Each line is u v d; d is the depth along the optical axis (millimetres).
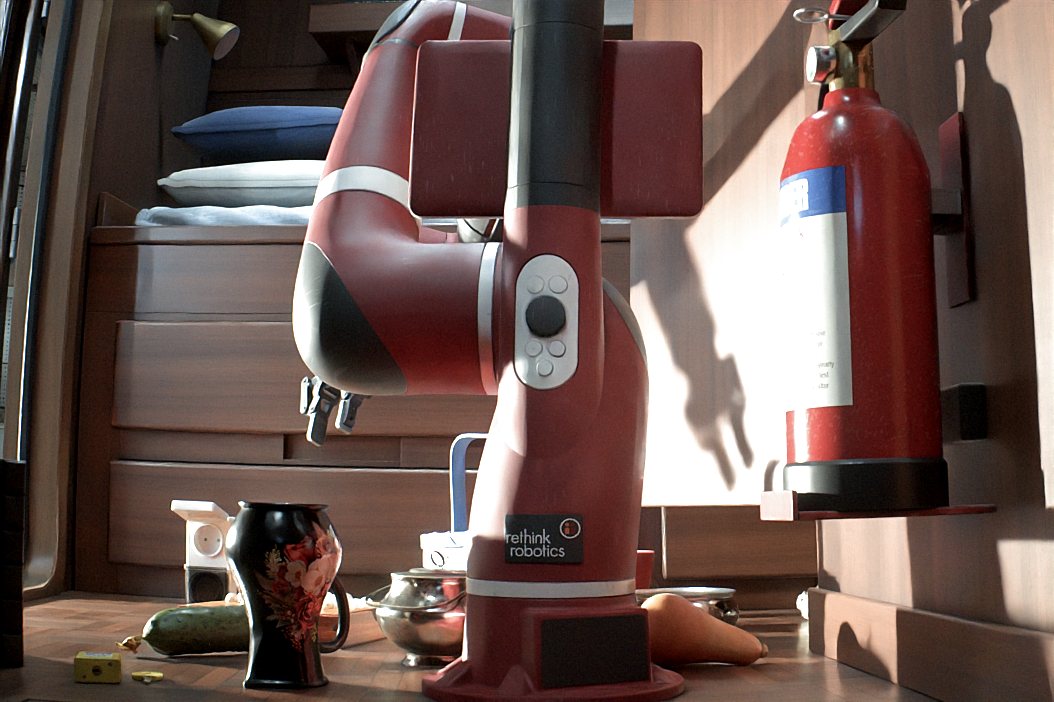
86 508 1667
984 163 866
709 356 1513
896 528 1011
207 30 2126
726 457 1456
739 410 1444
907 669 935
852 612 1077
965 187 894
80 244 1682
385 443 1744
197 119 1991
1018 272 805
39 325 1608
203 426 1691
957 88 919
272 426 1700
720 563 1702
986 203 860
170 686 855
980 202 870
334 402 1486
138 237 1759
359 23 2443
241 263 1771
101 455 1687
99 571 1647
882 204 838
